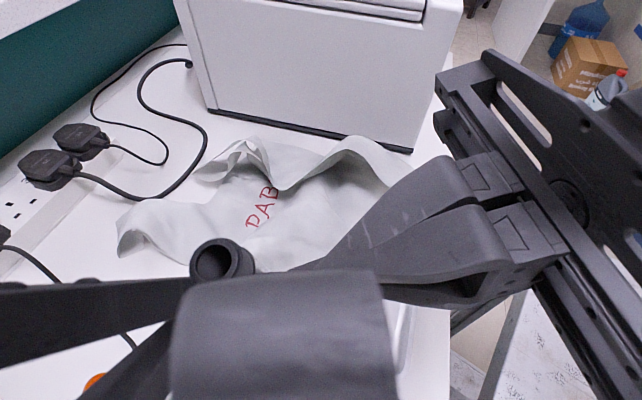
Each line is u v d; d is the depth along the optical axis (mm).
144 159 427
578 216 110
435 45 362
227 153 484
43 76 484
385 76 406
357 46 385
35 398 279
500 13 2772
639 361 76
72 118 517
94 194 423
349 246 114
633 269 94
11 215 357
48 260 361
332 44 391
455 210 98
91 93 562
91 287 52
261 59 433
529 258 91
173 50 670
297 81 446
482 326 1218
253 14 387
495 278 100
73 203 404
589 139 96
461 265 89
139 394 63
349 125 483
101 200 417
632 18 2211
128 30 614
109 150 440
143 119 524
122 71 610
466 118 132
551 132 112
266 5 375
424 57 375
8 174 437
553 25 2858
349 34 377
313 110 478
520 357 391
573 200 110
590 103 1858
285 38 401
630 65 2127
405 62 386
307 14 371
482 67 142
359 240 113
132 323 61
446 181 103
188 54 663
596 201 101
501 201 108
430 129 546
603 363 94
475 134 125
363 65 402
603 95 1764
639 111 87
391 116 451
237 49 430
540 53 2687
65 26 499
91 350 305
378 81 414
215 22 408
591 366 97
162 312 70
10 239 340
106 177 442
